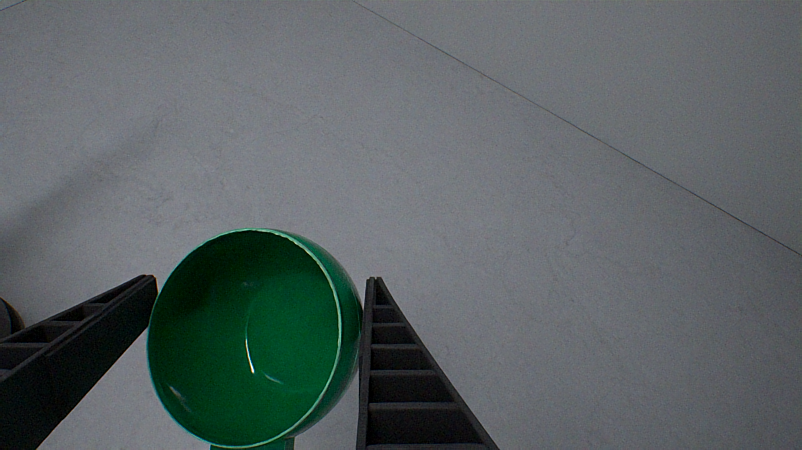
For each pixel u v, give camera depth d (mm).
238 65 559
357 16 658
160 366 149
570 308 460
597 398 413
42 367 102
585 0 505
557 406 403
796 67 442
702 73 490
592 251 505
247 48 578
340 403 370
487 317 437
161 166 460
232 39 582
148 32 560
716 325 482
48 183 427
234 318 182
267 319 184
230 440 143
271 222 449
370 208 480
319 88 563
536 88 609
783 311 509
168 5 594
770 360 471
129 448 327
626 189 568
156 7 588
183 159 470
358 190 490
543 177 552
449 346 414
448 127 568
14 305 364
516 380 408
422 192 505
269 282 186
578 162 578
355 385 380
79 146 455
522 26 563
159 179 451
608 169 582
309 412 130
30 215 407
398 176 511
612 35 514
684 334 468
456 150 549
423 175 518
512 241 491
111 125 476
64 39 528
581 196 547
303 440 351
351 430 361
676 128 544
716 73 483
